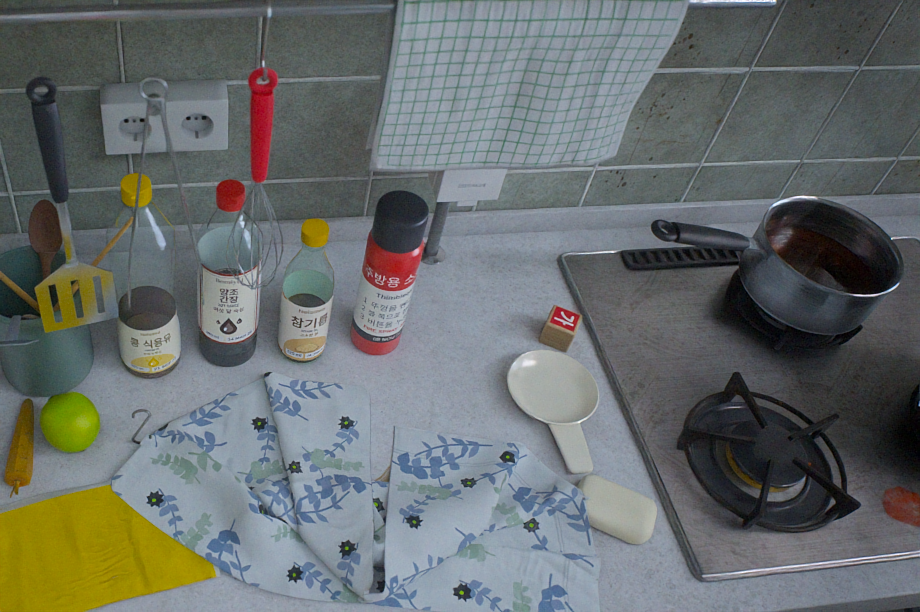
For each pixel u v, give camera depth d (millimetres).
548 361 1129
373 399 1097
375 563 927
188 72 1044
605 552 969
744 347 1153
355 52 1044
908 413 1088
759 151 1225
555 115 746
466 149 775
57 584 928
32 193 1164
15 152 1111
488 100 737
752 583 947
